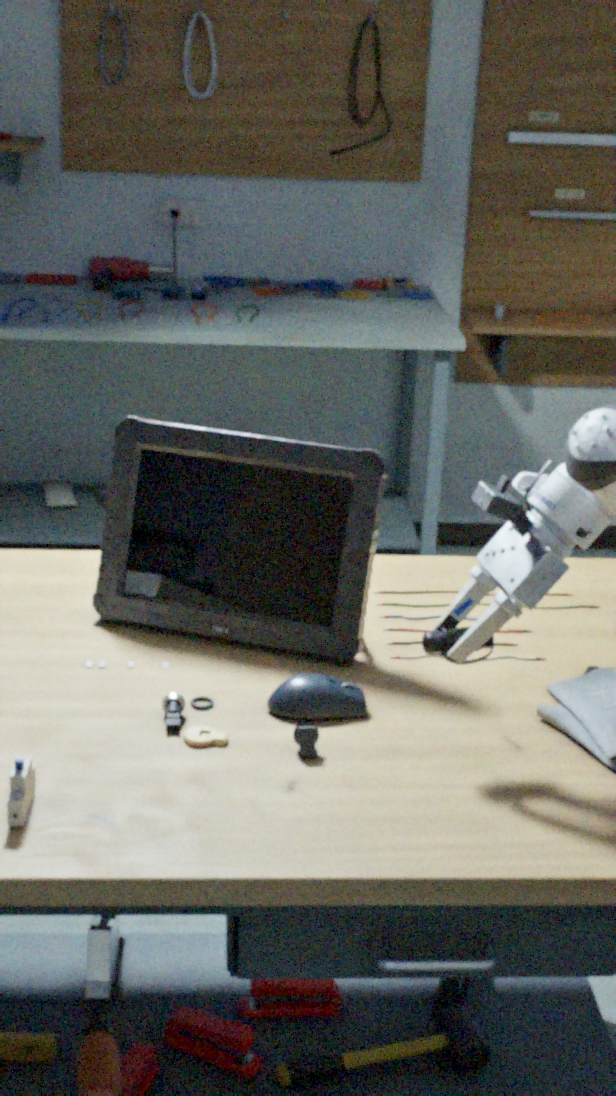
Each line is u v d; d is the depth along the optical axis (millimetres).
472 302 4482
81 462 4615
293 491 1985
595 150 4337
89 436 4585
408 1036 2270
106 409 4557
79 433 4580
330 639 1965
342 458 1957
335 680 1851
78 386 4525
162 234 4370
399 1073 2192
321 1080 2172
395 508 4512
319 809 1632
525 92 4263
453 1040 2198
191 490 2026
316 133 4268
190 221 4324
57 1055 2199
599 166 4355
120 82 4183
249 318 3953
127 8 4112
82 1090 1837
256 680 1922
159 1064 2190
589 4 4185
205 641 2027
